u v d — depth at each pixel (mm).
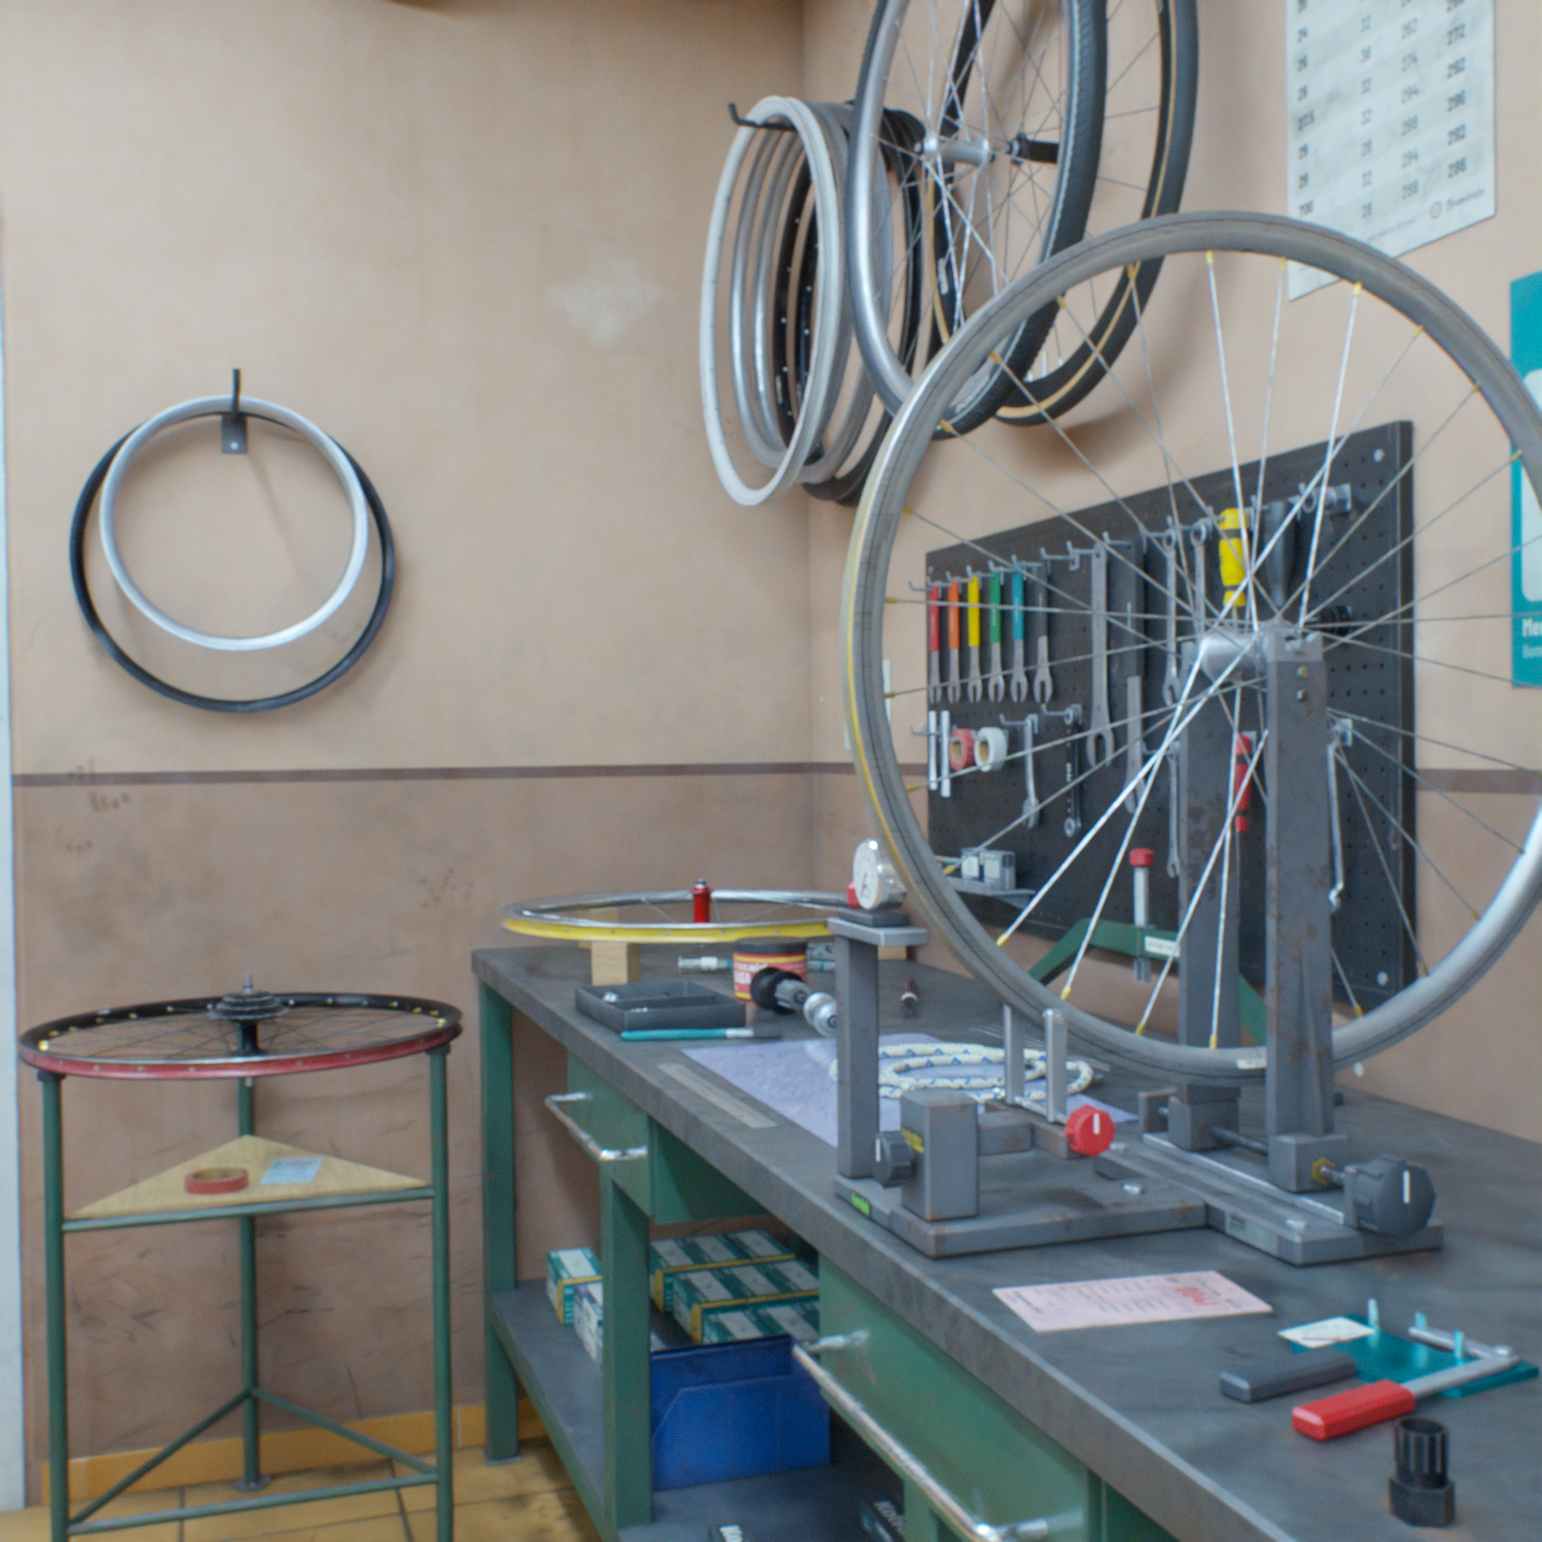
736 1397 2148
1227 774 1293
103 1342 2807
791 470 2625
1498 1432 838
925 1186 1139
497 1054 2908
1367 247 1253
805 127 2517
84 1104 2794
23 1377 2769
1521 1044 1478
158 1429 2836
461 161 2972
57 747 2775
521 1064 3022
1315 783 1185
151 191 2811
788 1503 2080
